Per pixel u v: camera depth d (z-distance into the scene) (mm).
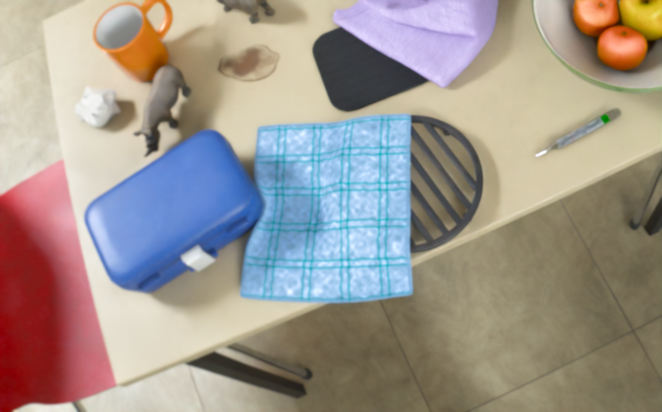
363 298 840
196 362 957
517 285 1572
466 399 1459
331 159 903
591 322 1529
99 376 1048
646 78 920
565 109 942
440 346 1513
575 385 1467
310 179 899
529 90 956
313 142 925
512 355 1501
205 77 978
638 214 1573
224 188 821
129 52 904
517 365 1491
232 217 814
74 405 1143
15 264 1149
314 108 951
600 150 914
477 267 1593
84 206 891
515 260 1598
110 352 801
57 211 1198
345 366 1495
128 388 1466
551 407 1447
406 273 846
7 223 1177
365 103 948
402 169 886
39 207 1199
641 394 1452
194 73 981
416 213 882
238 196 817
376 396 1464
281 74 977
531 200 886
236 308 829
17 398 994
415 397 1463
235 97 962
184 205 812
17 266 1148
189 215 806
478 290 1569
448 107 947
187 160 838
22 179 1708
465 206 867
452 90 958
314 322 1540
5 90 1837
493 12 995
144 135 892
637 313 1534
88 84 979
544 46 986
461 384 1474
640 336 1511
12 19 1952
